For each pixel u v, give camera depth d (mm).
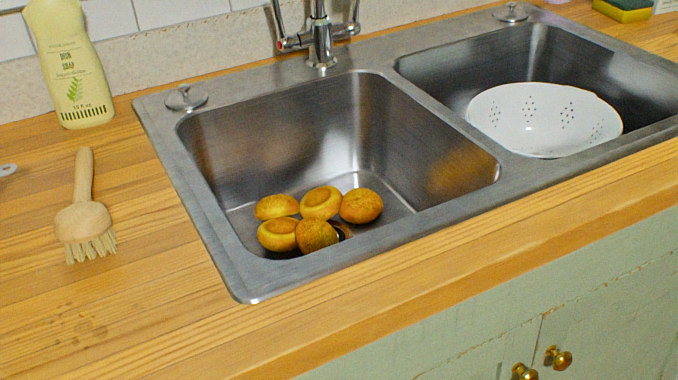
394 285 607
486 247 645
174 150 827
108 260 657
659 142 790
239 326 573
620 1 1117
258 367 538
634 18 1111
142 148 840
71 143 860
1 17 849
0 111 902
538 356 882
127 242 679
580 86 1107
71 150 844
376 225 979
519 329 812
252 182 1019
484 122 1082
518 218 681
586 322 916
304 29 1065
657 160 760
